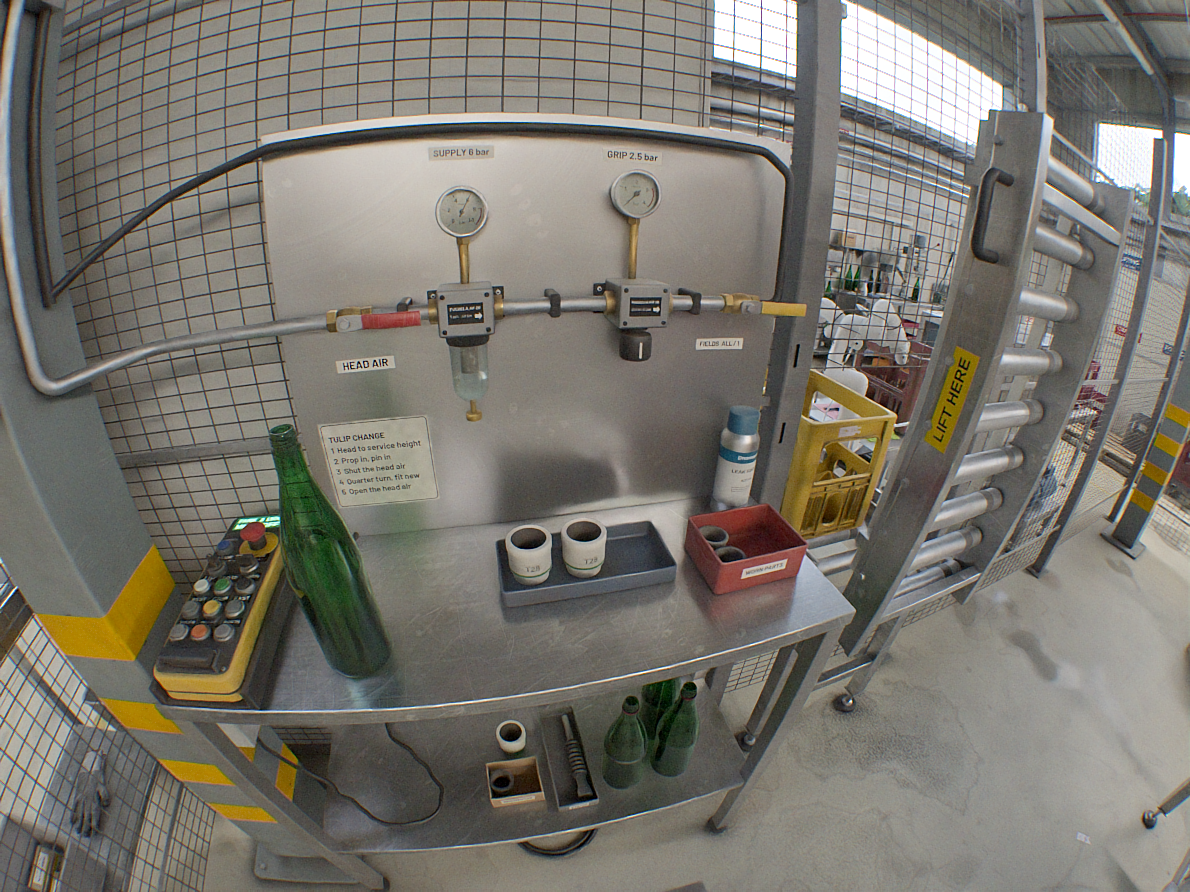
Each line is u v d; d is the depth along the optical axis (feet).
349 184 1.665
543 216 1.951
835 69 1.920
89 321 1.560
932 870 2.567
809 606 2.024
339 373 2.006
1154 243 3.492
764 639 1.860
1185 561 5.487
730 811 3.063
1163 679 3.439
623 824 3.420
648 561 2.312
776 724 2.436
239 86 1.488
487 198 1.855
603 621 1.964
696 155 1.979
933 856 2.691
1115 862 1.748
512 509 2.572
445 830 2.413
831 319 5.475
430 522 2.475
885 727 4.127
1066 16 8.764
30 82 0.631
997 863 2.392
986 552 2.853
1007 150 1.360
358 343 1.975
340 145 1.579
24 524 1.039
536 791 2.746
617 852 3.170
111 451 1.547
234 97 1.505
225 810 2.124
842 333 5.120
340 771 2.673
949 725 3.979
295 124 1.676
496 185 1.839
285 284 1.763
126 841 1.609
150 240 1.651
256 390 2.175
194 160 1.571
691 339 2.399
